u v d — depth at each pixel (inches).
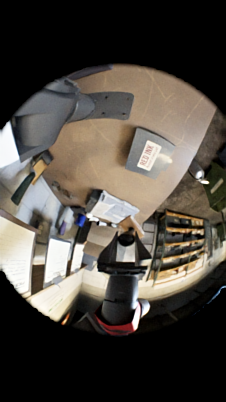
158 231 79.17
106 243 26.32
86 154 7.34
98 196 12.03
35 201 11.44
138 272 3.32
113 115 3.23
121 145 6.05
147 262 3.94
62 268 9.25
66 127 4.00
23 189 3.59
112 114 3.14
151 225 83.55
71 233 33.82
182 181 42.68
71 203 20.21
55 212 21.28
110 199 12.79
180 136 3.27
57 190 13.33
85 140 5.80
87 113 2.59
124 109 2.64
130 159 6.45
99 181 10.76
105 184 11.03
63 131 4.35
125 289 2.28
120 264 3.72
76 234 38.37
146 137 4.31
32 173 5.12
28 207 8.92
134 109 2.67
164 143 4.17
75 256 17.02
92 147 6.54
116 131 4.86
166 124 2.99
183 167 5.68
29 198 9.11
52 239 8.56
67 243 13.53
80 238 40.86
